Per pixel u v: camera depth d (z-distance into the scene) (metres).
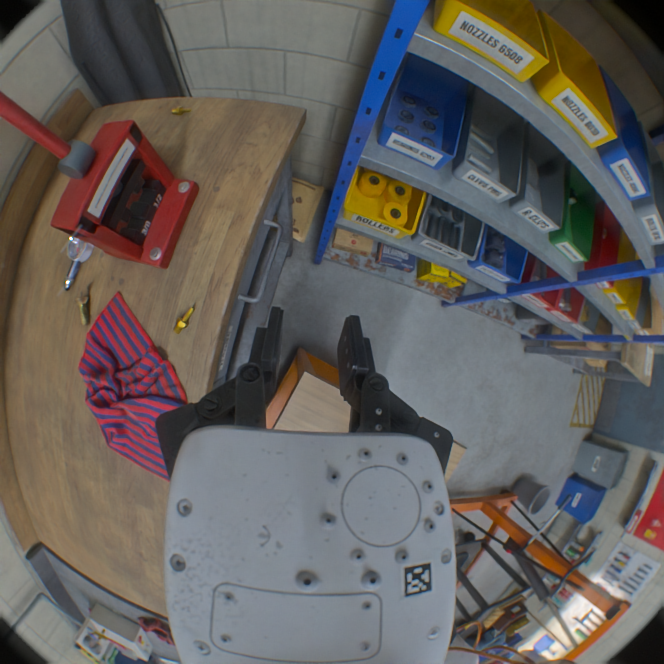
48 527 0.250
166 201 0.303
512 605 0.554
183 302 0.336
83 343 0.307
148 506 0.316
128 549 0.299
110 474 0.307
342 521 0.058
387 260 1.109
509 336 1.435
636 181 0.153
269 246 1.020
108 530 0.295
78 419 0.300
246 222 0.349
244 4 0.252
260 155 0.352
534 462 1.497
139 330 0.323
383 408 0.101
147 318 0.327
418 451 0.081
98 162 0.156
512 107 0.187
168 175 0.283
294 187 1.123
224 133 0.343
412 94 0.435
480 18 0.094
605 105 0.115
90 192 0.159
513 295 0.823
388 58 0.188
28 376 0.277
